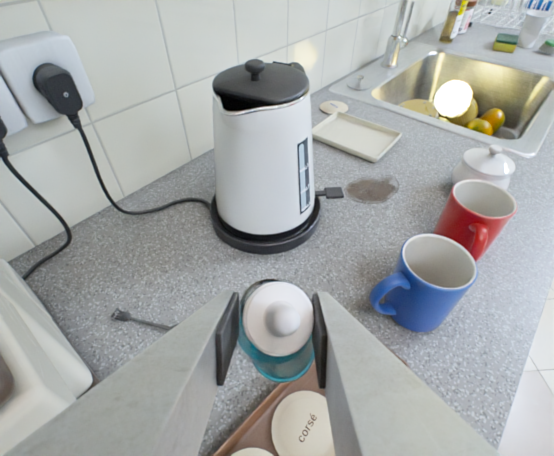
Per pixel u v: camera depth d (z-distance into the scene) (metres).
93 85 0.454
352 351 0.079
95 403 0.060
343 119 0.768
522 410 1.170
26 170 0.439
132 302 0.429
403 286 0.354
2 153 0.360
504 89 1.036
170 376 0.068
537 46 1.143
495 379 0.363
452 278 0.394
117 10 0.434
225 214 0.476
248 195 0.428
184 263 0.474
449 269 0.395
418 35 1.227
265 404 0.326
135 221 0.534
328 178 0.615
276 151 0.390
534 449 1.088
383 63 0.997
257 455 0.299
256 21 0.619
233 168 0.409
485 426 0.331
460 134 0.724
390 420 0.056
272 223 0.457
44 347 0.261
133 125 0.527
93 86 0.455
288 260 0.478
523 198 0.577
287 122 0.374
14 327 0.171
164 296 0.435
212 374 0.090
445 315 0.373
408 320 0.388
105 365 0.372
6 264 0.379
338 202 0.568
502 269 0.468
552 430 1.127
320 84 0.883
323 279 0.455
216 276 0.458
